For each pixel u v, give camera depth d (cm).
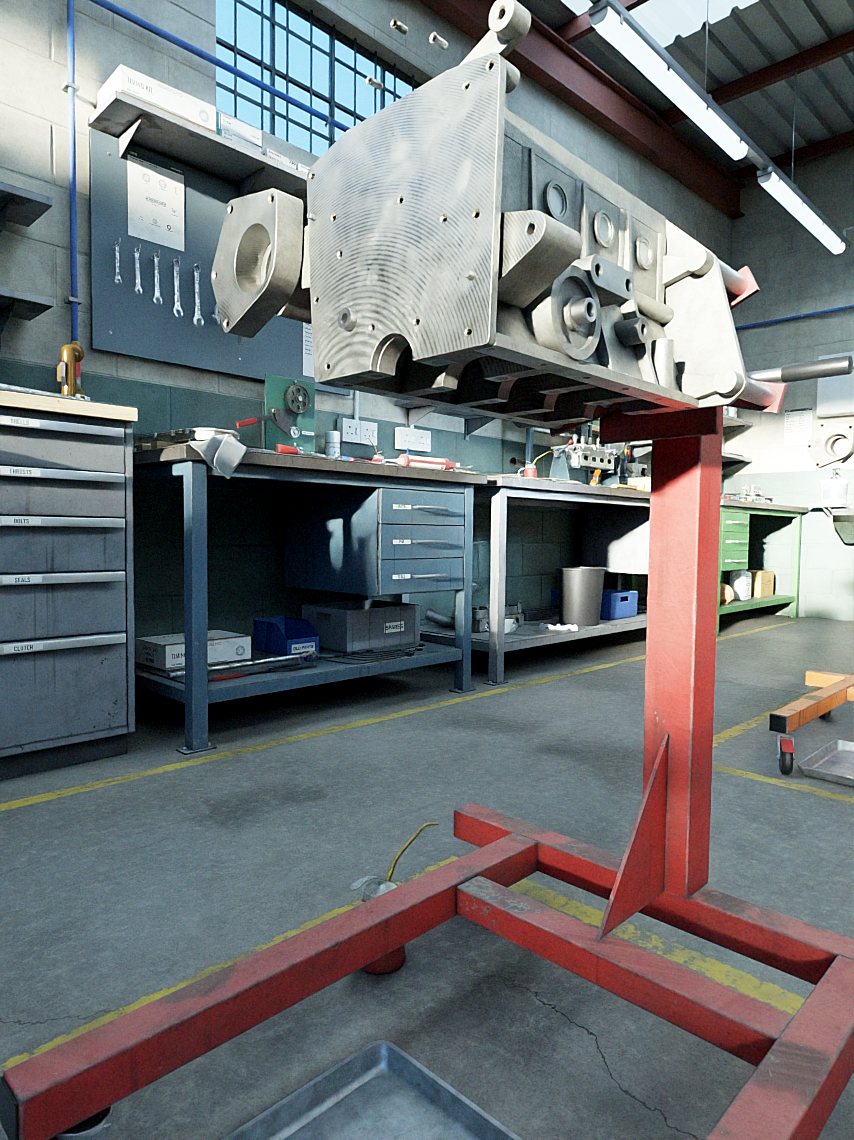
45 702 191.7
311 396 304.4
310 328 312.8
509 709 270.2
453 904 100.7
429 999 101.8
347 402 333.5
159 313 265.2
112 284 252.7
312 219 65.8
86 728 199.5
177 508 276.9
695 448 94.0
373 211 60.3
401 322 58.3
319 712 262.3
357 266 61.9
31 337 238.1
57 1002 100.2
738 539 494.7
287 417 295.2
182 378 276.0
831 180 570.9
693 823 97.0
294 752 214.6
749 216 615.5
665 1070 88.8
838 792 186.4
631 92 493.5
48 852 146.5
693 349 77.1
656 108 513.7
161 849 148.5
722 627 520.1
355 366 62.5
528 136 61.1
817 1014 73.9
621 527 445.8
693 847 97.4
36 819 163.0
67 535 193.8
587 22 411.9
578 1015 98.8
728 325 74.5
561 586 380.2
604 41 444.7
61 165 242.3
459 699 285.3
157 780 189.3
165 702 274.7
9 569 184.2
